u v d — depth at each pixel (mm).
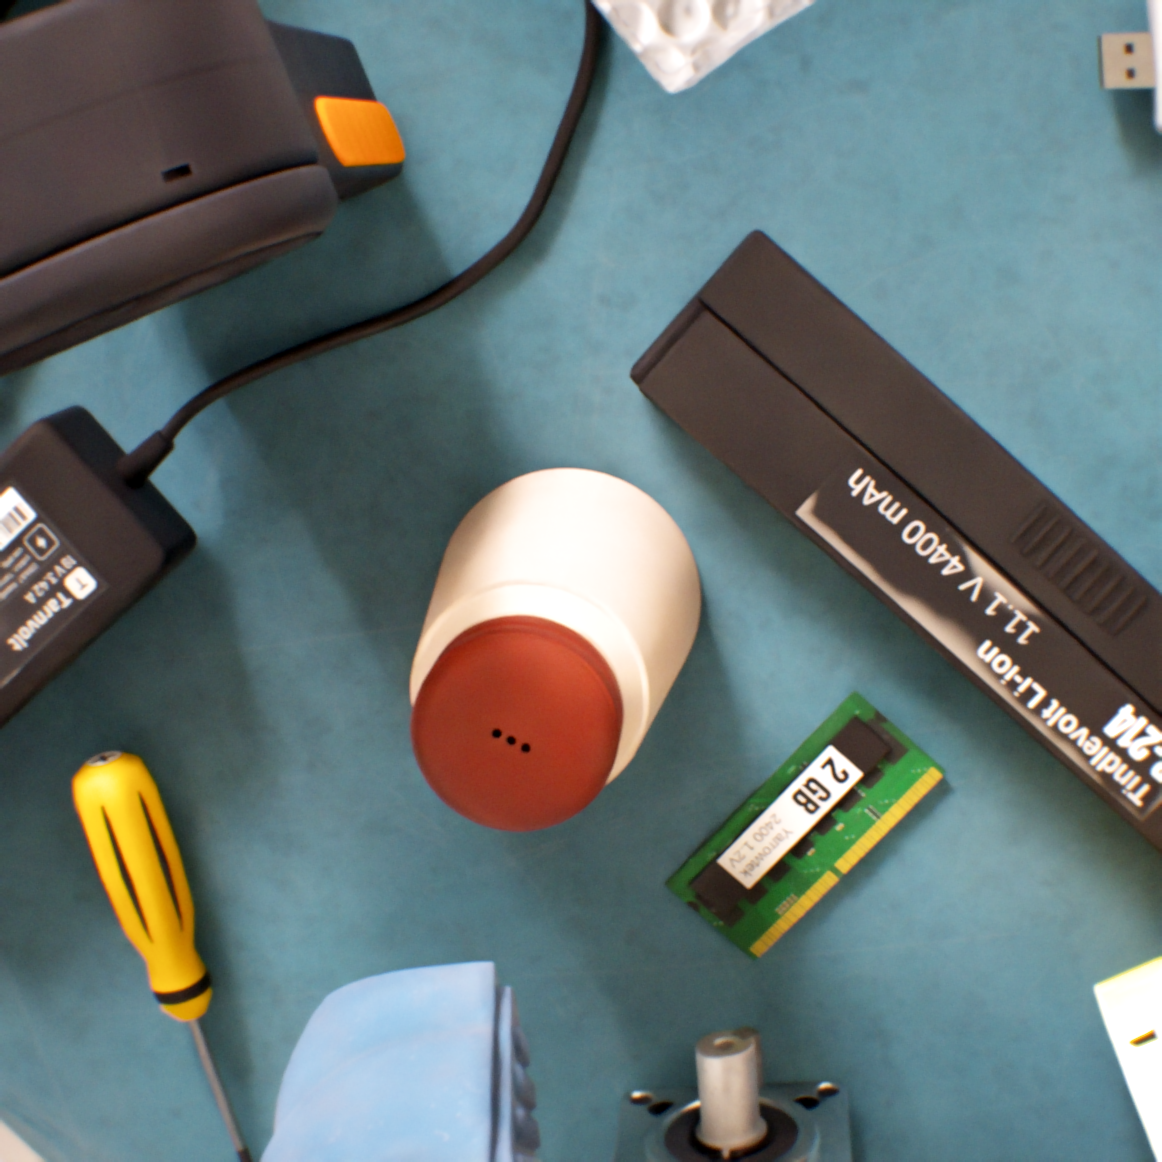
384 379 438
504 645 337
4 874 477
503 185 425
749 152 418
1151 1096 367
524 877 463
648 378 415
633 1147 446
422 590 449
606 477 433
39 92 253
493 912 466
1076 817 447
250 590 453
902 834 452
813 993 463
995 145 412
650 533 415
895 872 454
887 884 455
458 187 426
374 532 446
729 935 459
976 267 419
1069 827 447
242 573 452
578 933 465
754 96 415
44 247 256
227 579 452
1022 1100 465
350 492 445
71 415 432
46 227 255
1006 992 459
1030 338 422
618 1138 450
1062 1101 464
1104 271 416
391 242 430
